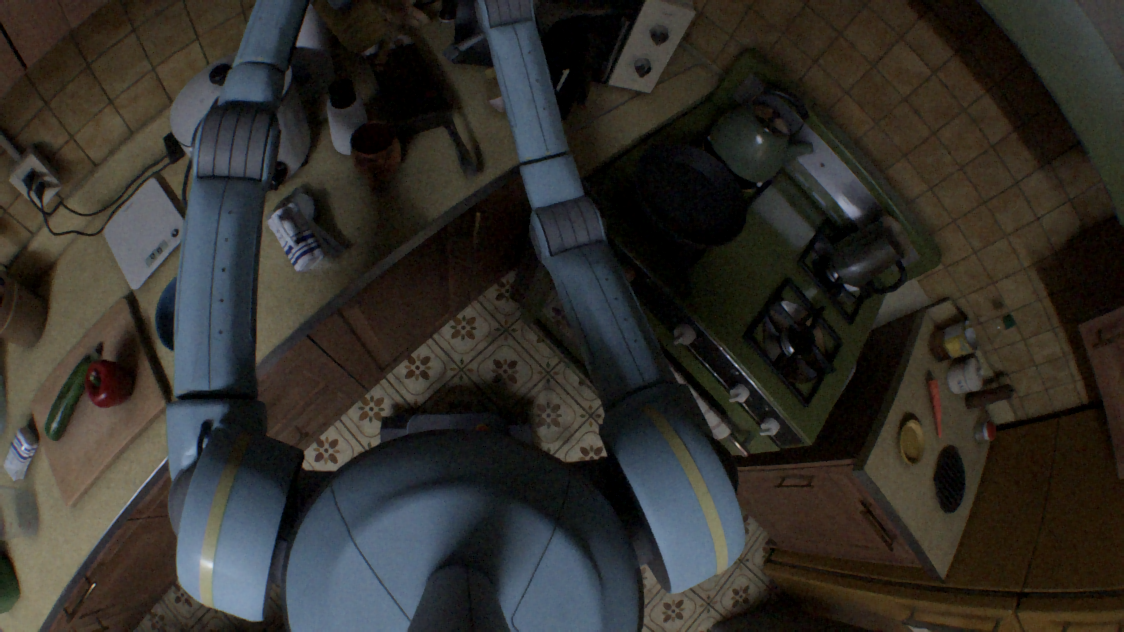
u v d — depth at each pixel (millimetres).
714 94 1087
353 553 268
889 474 868
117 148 543
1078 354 699
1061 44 220
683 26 782
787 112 967
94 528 432
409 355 1457
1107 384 454
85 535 419
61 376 463
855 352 984
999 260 809
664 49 849
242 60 377
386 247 733
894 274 1034
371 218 740
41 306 467
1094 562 424
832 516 1147
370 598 259
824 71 885
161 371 562
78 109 395
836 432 1061
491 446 351
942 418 974
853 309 1024
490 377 1624
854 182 959
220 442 299
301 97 760
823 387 925
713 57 1080
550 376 1682
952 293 988
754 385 888
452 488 307
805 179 1068
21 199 364
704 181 943
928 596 851
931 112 741
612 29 800
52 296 501
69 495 413
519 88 565
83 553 405
